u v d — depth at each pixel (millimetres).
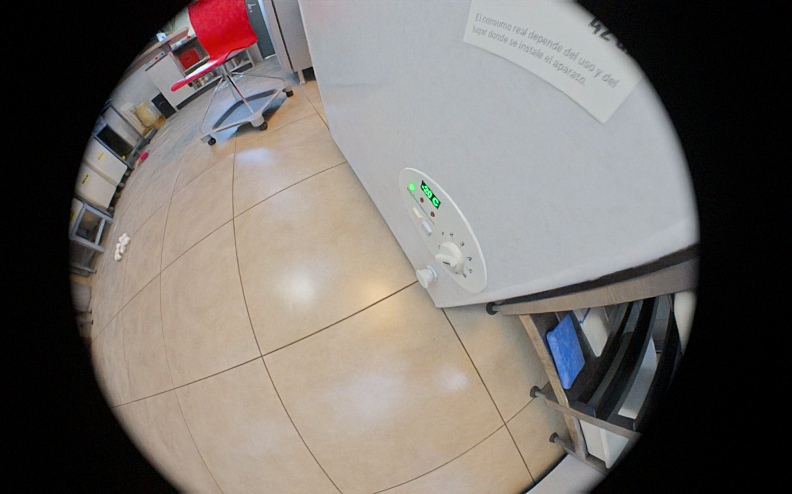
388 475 270
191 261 479
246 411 320
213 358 367
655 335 200
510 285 147
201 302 428
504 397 343
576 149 53
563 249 83
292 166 622
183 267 470
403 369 385
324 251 494
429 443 308
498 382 360
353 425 330
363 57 160
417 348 403
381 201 432
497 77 66
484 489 226
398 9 75
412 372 382
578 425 177
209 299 433
